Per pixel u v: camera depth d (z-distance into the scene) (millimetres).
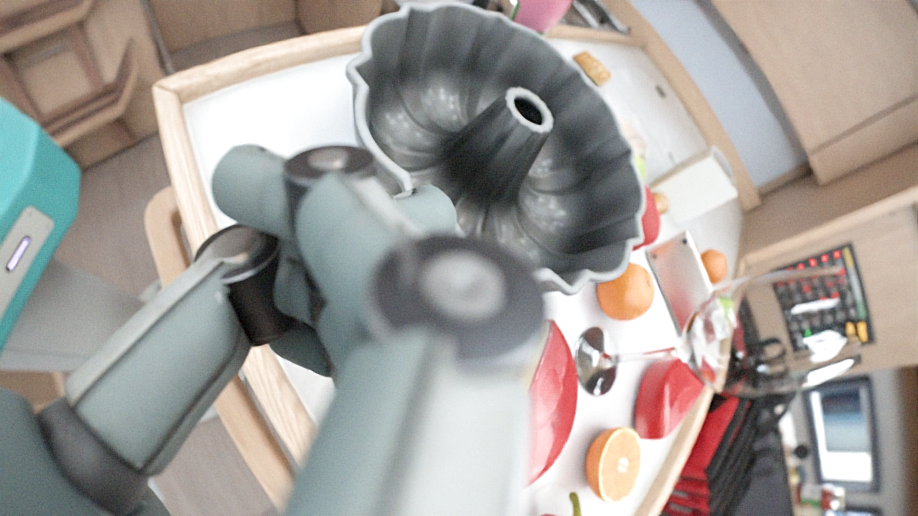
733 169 672
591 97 275
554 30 451
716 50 619
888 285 276
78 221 723
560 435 201
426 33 233
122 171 843
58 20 386
